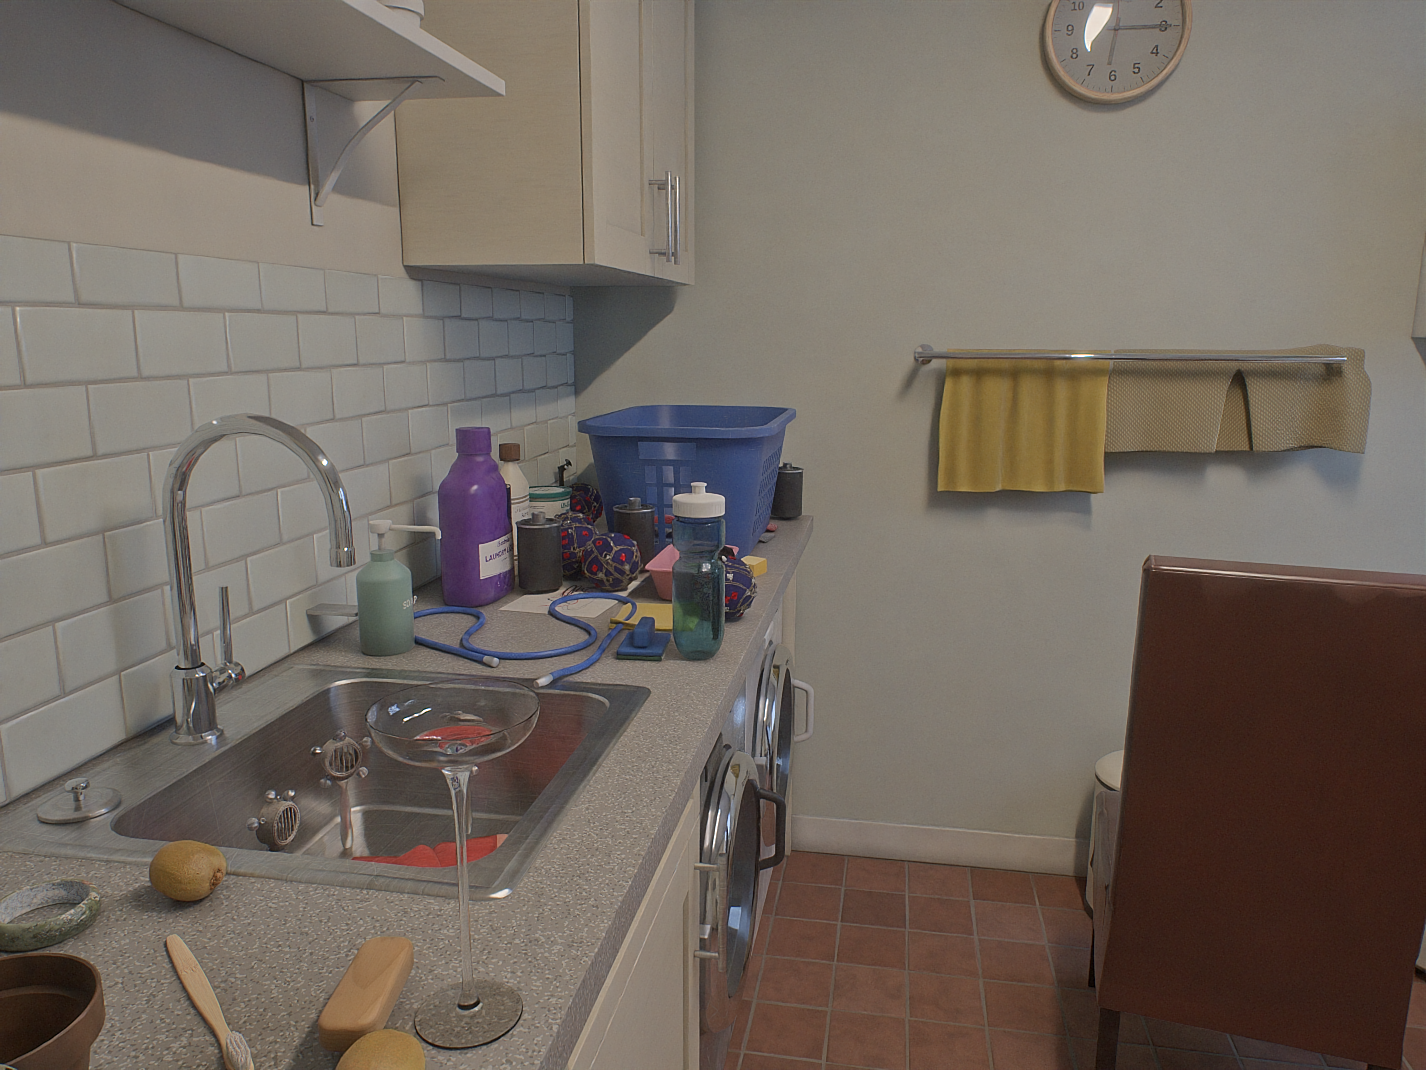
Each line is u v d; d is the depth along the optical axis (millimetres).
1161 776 1520
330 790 1289
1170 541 2395
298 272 1384
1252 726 1448
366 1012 625
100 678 1068
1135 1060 1930
